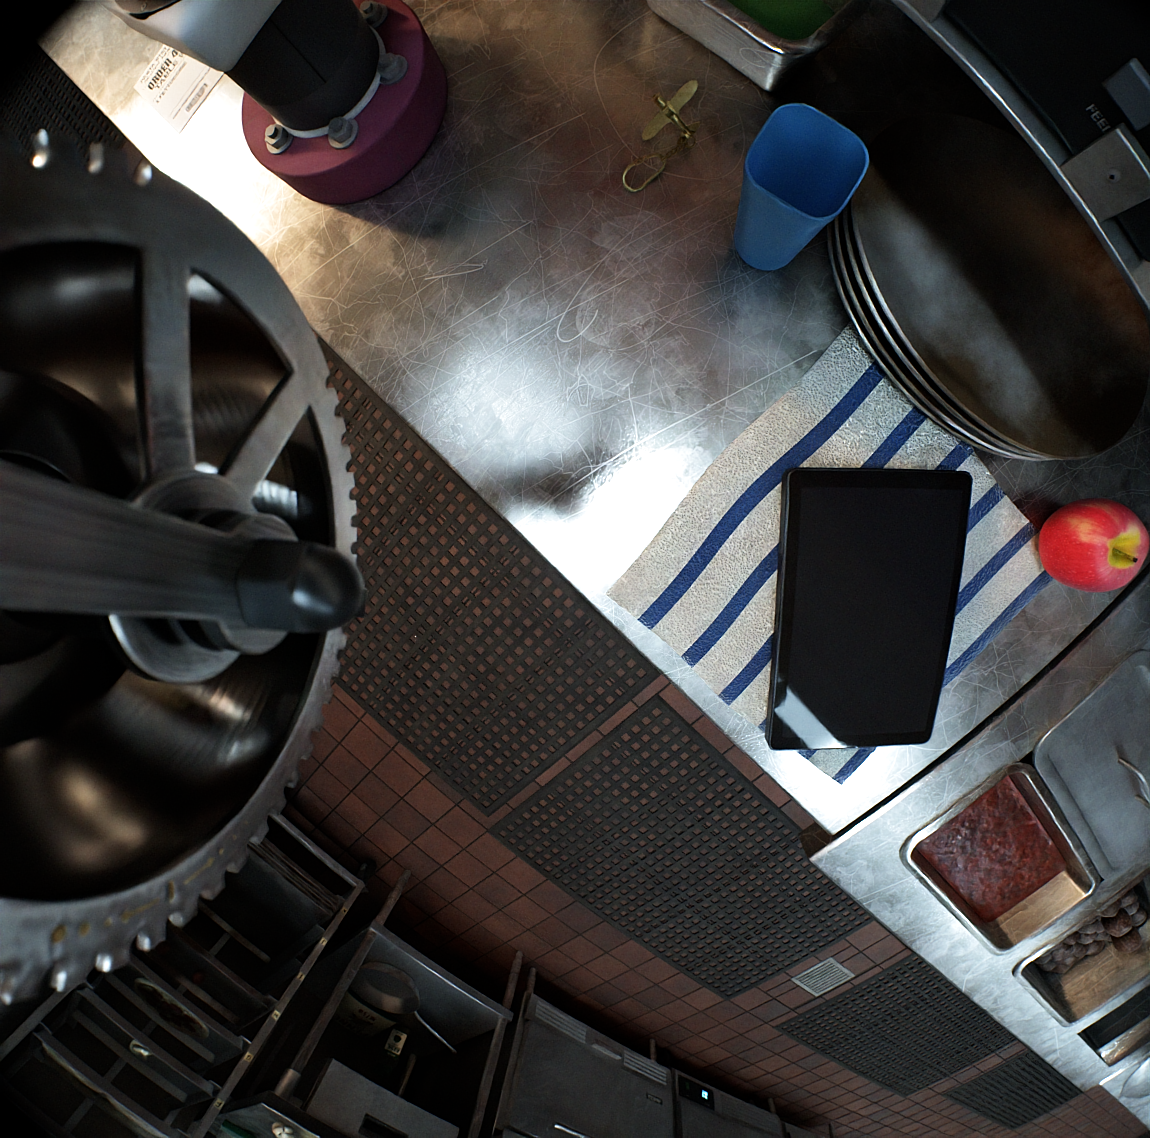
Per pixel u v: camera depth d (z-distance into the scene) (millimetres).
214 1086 776
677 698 1391
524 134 291
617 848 1559
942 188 243
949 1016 1739
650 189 298
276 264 325
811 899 1568
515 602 1345
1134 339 245
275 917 1423
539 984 1796
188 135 295
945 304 263
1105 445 263
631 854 1551
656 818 1504
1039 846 461
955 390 266
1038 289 253
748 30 213
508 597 1344
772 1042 1831
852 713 367
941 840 464
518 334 331
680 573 366
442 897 1695
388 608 1381
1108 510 272
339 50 206
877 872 432
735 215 298
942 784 401
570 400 341
